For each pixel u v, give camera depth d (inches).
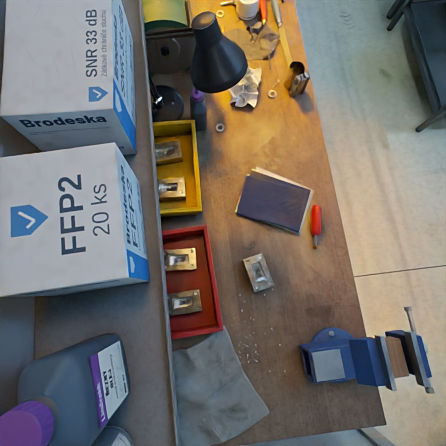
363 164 78.03
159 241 16.70
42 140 15.86
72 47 14.36
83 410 10.19
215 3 44.92
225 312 35.35
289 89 41.76
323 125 80.27
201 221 37.67
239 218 37.84
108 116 14.27
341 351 30.99
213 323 34.91
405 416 65.43
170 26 30.75
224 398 33.30
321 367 30.40
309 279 36.35
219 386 32.92
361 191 76.42
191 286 35.78
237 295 35.80
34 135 15.32
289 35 43.92
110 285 15.02
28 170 12.79
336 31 86.85
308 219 37.96
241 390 33.49
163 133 39.21
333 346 31.17
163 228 37.40
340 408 33.34
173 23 30.45
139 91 19.25
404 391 66.49
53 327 16.08
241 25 44.16
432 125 80.80
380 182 77.04
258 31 43.24
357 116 81.03
